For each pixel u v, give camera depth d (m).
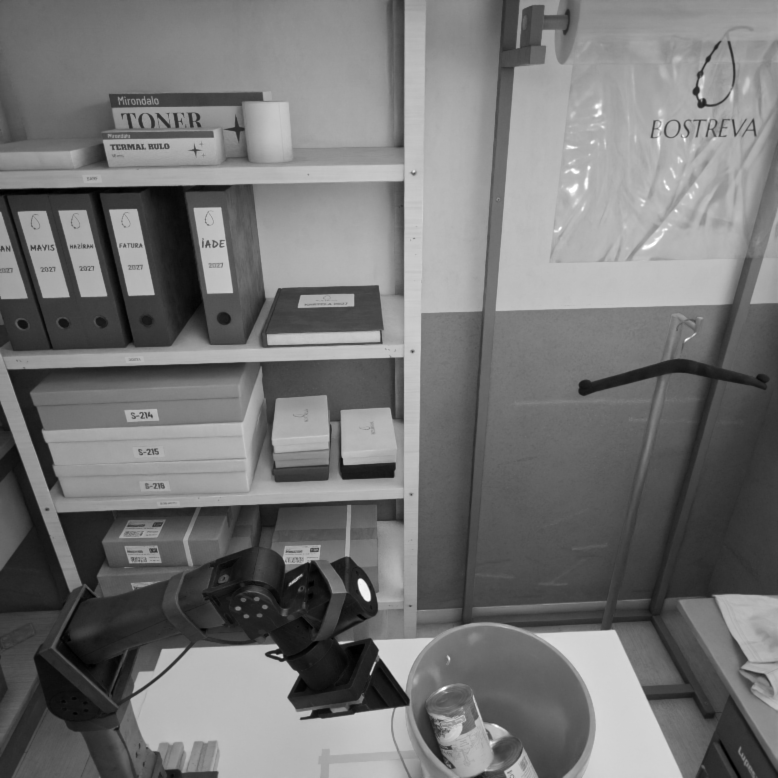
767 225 1.470
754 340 1.666
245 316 1.252
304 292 1.443
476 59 1.304
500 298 1.568
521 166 1.414
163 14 1.235
